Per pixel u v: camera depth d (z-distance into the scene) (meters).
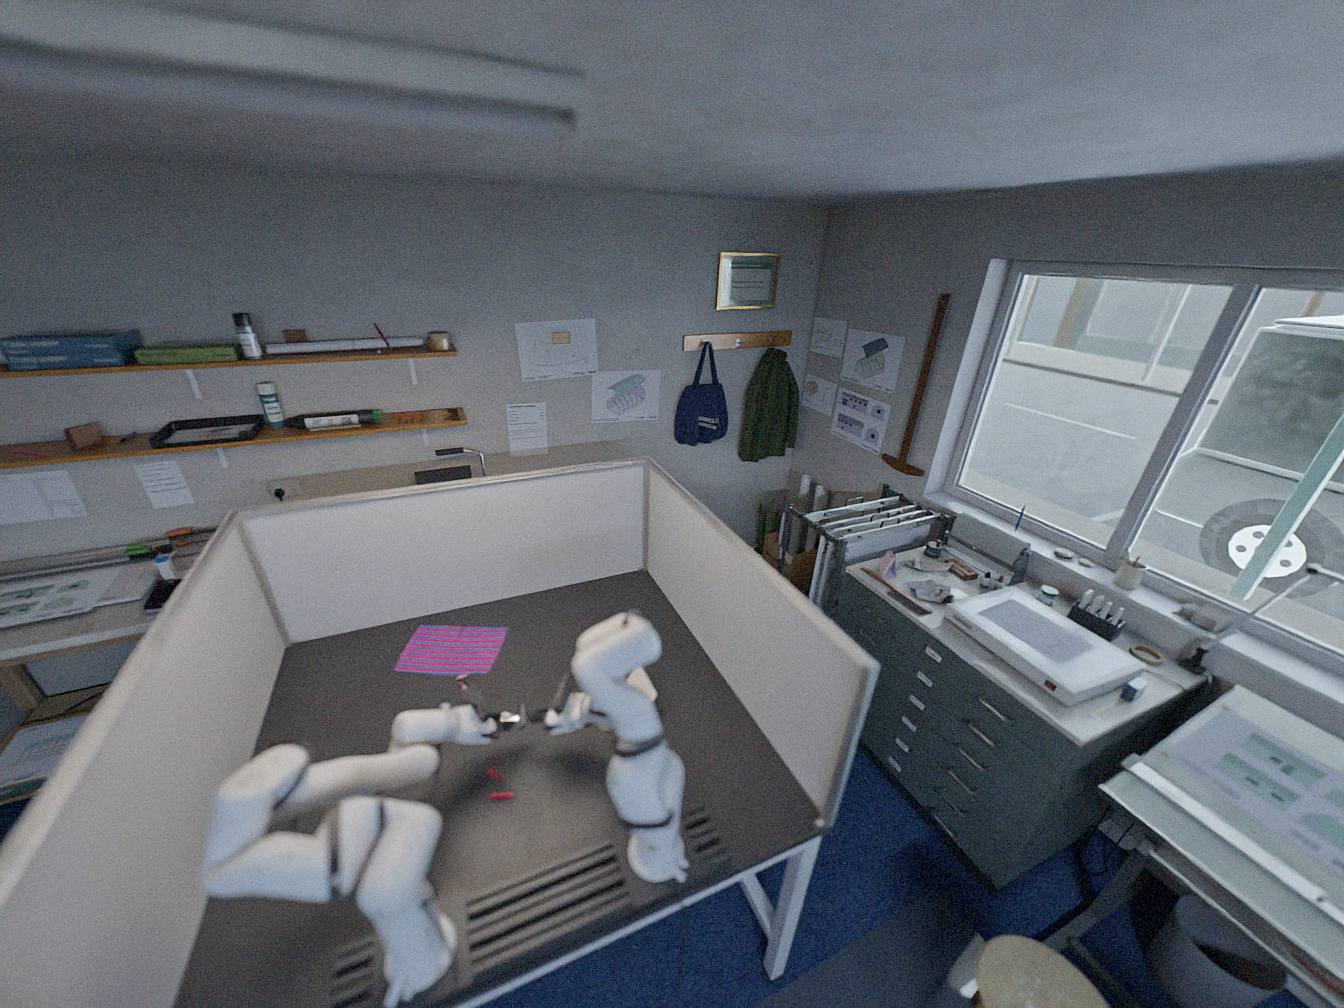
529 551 2.109
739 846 1.285
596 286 2.677
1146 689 1.696
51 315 1.940
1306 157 1.301
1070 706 1.623
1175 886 1.967
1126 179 1.734
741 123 1.109
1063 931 1.821
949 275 2.410
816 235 3.050
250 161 1.869
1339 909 1.178
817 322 3.255
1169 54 0.677
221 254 2.055
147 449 2.029
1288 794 1.398
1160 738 1.883
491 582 2.102
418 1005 0.968
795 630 1.341
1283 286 1.594
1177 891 1.964
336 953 1.040
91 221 1.879
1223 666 1.746
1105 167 1.519
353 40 0.692
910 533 2.598
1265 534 3.536
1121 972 1.751
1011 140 1.201
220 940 1.087
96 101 1.071
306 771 1.040
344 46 0.691
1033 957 1.408
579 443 3.014
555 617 2.056
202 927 1.107
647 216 2.630
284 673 1.758
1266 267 1.607
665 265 2.772
